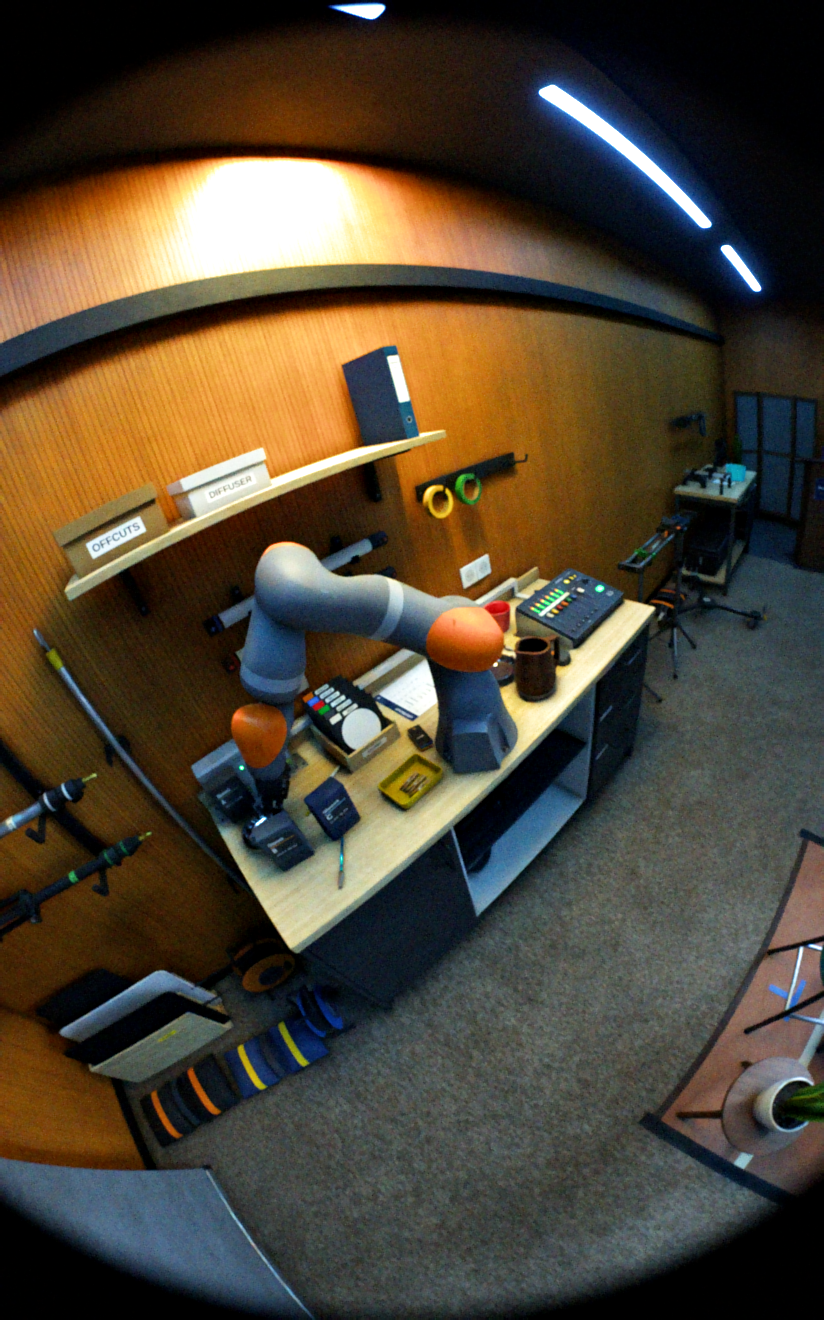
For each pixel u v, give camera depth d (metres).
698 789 1.713
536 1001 1.214
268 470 1.043
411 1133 0.892
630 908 1.394
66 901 0.994
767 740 1.763
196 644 1.081
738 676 2.189
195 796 1.213
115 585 0.895
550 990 1.233
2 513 0.662
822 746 1.580
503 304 1.292
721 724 1.961
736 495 2.465
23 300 0.486
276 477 1.041
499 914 1.552
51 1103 0.669
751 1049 0.758
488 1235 0.517
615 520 2.329
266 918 1.574
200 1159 0.807
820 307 1.953
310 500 1.150
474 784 1.071
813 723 1.710
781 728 1.780
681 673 2.372
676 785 1.777
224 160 0.553
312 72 0.312
